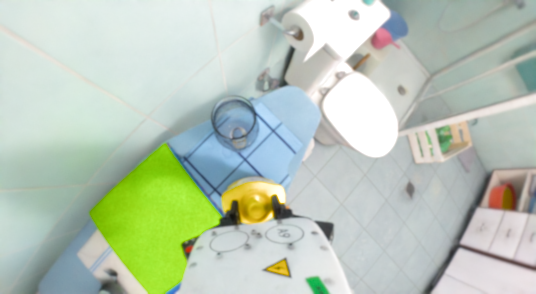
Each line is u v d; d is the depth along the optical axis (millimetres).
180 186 366
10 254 212
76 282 320
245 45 416
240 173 387
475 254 1094
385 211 1316
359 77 891
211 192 377
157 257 345
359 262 1256
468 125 1410
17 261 239
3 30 77
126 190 352
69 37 126
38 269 327
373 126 867
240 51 423
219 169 384
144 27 188
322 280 79
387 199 1327
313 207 1263
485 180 1487
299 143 404
